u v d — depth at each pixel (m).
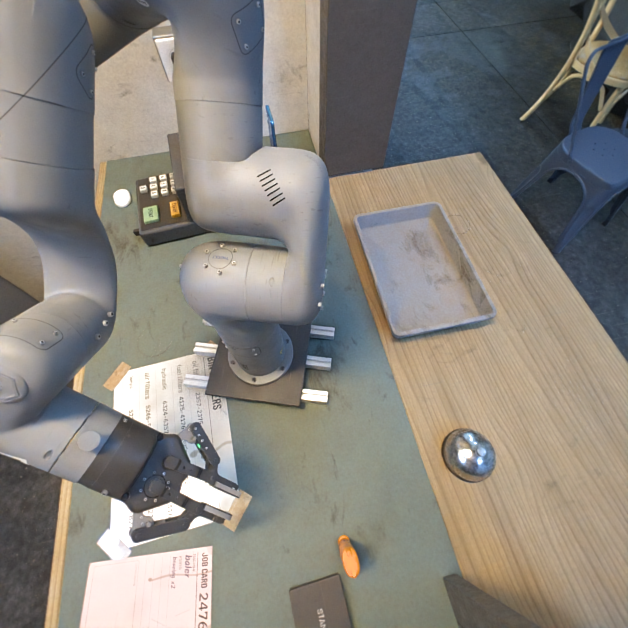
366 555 0.526
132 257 0.807
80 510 0.559
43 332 0.291
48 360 0.281
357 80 0.720
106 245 0.337
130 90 0.837
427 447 0.599
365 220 0.815
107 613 0.495
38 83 0.221
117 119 0.888
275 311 0.384
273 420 0.624
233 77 0.295
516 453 0.592
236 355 0.542
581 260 1.931
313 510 0.555
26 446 0.314
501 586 0.506
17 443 0.312
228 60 0.285
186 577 0.514
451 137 2.465
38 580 1.267
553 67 2.890
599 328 0.704
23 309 1.340
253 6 0.271
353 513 0.552
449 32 3.201
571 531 0.537
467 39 3.134
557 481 0.571
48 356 0.282
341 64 0.685
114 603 0.501
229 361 0.641
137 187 0.846
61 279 0.358
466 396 0.640
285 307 0.379
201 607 0.497
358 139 0.847
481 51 3.030
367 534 0.539
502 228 0.835
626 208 2.115
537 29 3.206
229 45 0.278
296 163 0.325
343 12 0.609
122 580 0.514
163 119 0.914
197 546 0.534
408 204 0.877
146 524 0.359
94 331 0.347
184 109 0.309
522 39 3.121
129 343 0.701
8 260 1.214
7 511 1.375
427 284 0.756
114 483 0.341
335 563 0.521
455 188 0.903
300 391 0.622
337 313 0.728
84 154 0.263
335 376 0.662
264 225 0.345
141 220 0.792
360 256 0.800
